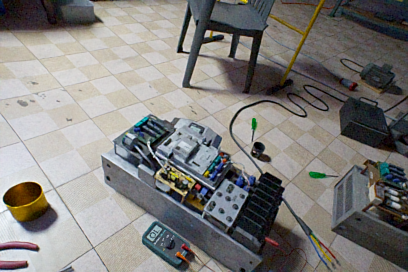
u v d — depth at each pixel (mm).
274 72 2180
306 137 1646
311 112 1869
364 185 1194
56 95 1398
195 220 889
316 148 1591
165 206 941
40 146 1154
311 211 1243
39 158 1111
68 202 1006
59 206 988
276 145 1525
